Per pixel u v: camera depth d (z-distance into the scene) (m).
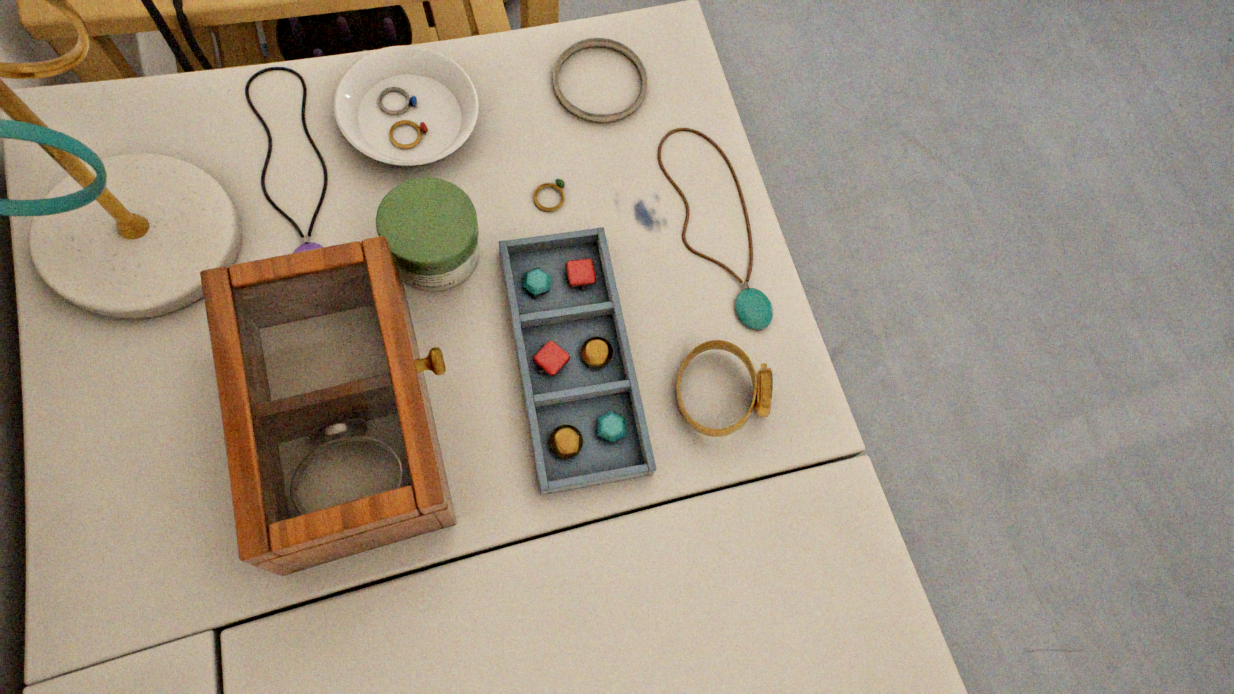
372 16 0.972
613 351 0.563
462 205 0.542
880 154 1.549
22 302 0.549
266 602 0.497
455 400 0.546
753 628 0.511
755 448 0.550
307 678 0.485
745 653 0.506
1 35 0.686
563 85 0.639
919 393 1.391
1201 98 1.631
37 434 0.522
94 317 0.549
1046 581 1.301
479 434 0.539
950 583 1.288
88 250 0.545
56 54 0.776
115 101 0.603
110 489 0.513
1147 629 1.290
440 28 1.062
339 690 0.484
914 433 1.366
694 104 0.642
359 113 0.610
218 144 0.598
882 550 0.534
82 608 0.491
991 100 1.605
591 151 0.620
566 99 0.624
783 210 1.494
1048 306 1.464
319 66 0.627
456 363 0.555
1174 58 1.660
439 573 0.508
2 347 0.567
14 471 0.548
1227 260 1.516
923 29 1.653
